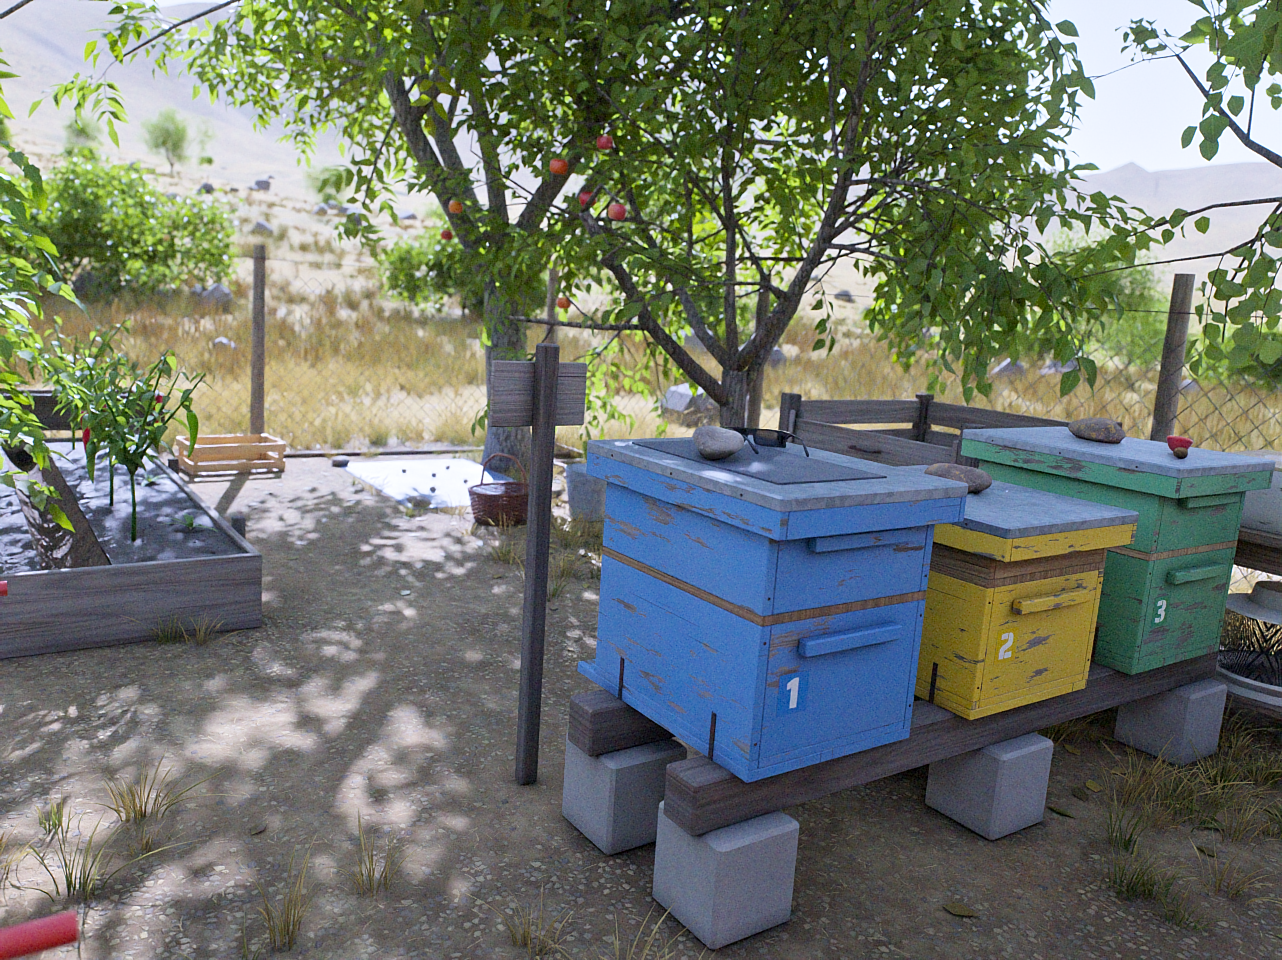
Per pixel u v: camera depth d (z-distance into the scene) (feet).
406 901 6.058
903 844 7.096
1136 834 7.461
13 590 9.194
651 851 6.786
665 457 6.316
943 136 12.180
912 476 6.234
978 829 7.269
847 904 6.334
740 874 5.772
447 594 12.074
